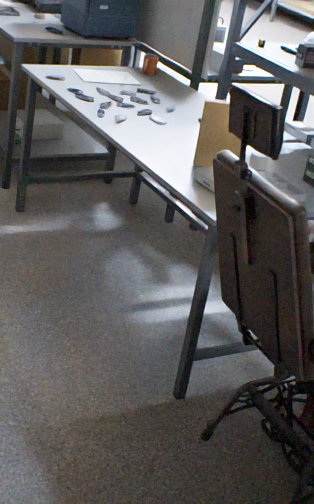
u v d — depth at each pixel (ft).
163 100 13.380
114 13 15.128
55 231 14.479
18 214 14.837
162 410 10.497
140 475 9.378
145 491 9.165
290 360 7.963
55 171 16.894
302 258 7.224
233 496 9.324
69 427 9.911
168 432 10.132
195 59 14.289
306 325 7.588
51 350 11.265
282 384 9.943
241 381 11.353
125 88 13.632
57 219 14.918
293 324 7.633
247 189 7.558
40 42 14.598
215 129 10.769
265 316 8.152
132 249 14.351
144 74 14.602
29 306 12.165
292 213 7.029
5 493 8.794
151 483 9.293
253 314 8.410
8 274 12.891
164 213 15.928
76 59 20.187
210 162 10.969
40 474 9.131
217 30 15.064
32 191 15.826
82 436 9.806
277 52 13.710
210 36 14.081
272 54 13.512
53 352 11.231
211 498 9.238
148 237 14.877
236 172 7.412
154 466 9.549
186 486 9.343
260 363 11.829
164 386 10.959
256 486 9.533
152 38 15.675
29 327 11.674
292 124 14.927
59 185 16.293
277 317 7.881
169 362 11.475
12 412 9.984
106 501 8.933
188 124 12.481
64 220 14.929
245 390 9.748
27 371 10.757
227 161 7.870
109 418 10.184
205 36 14.083
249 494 9.396
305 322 7.568
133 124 12.054
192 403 10.730
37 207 15.229
